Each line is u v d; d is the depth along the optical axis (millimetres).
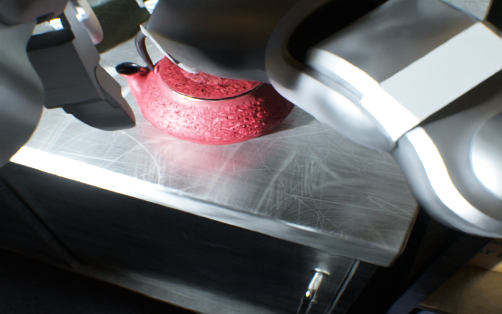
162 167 438
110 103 267
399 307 1110
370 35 164
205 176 433
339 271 670
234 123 414
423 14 162
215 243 726
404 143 171
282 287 813
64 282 1288
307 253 649
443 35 158
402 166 194
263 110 419
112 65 509
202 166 439
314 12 185
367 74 158
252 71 222
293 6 203
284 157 444
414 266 1106
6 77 147
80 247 1012
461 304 1054
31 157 460
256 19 207
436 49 156
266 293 873
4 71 146
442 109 159
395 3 171
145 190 441
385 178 431
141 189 442
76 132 460
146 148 450
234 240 690
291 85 191
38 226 922
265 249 683
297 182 429
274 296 874
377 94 157
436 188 161
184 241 762
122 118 283
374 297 1264
